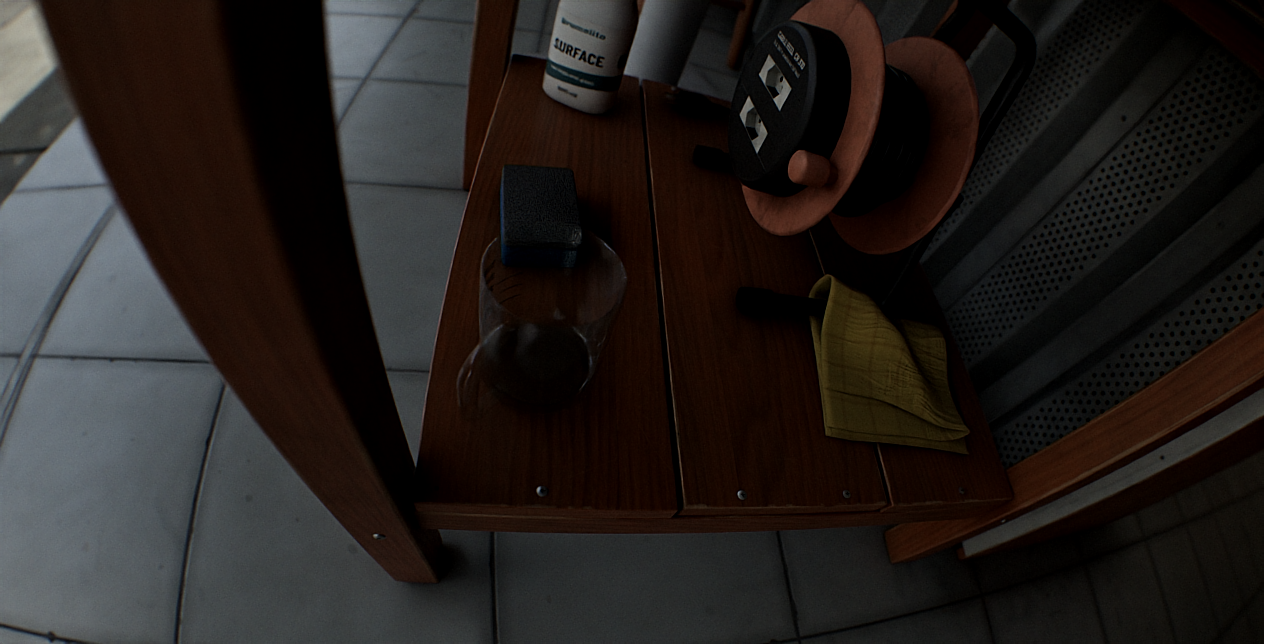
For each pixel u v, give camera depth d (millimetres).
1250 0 149
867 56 303
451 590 443
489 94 559
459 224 654
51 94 456
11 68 424
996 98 331
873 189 395
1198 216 387
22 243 359
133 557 320
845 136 332
